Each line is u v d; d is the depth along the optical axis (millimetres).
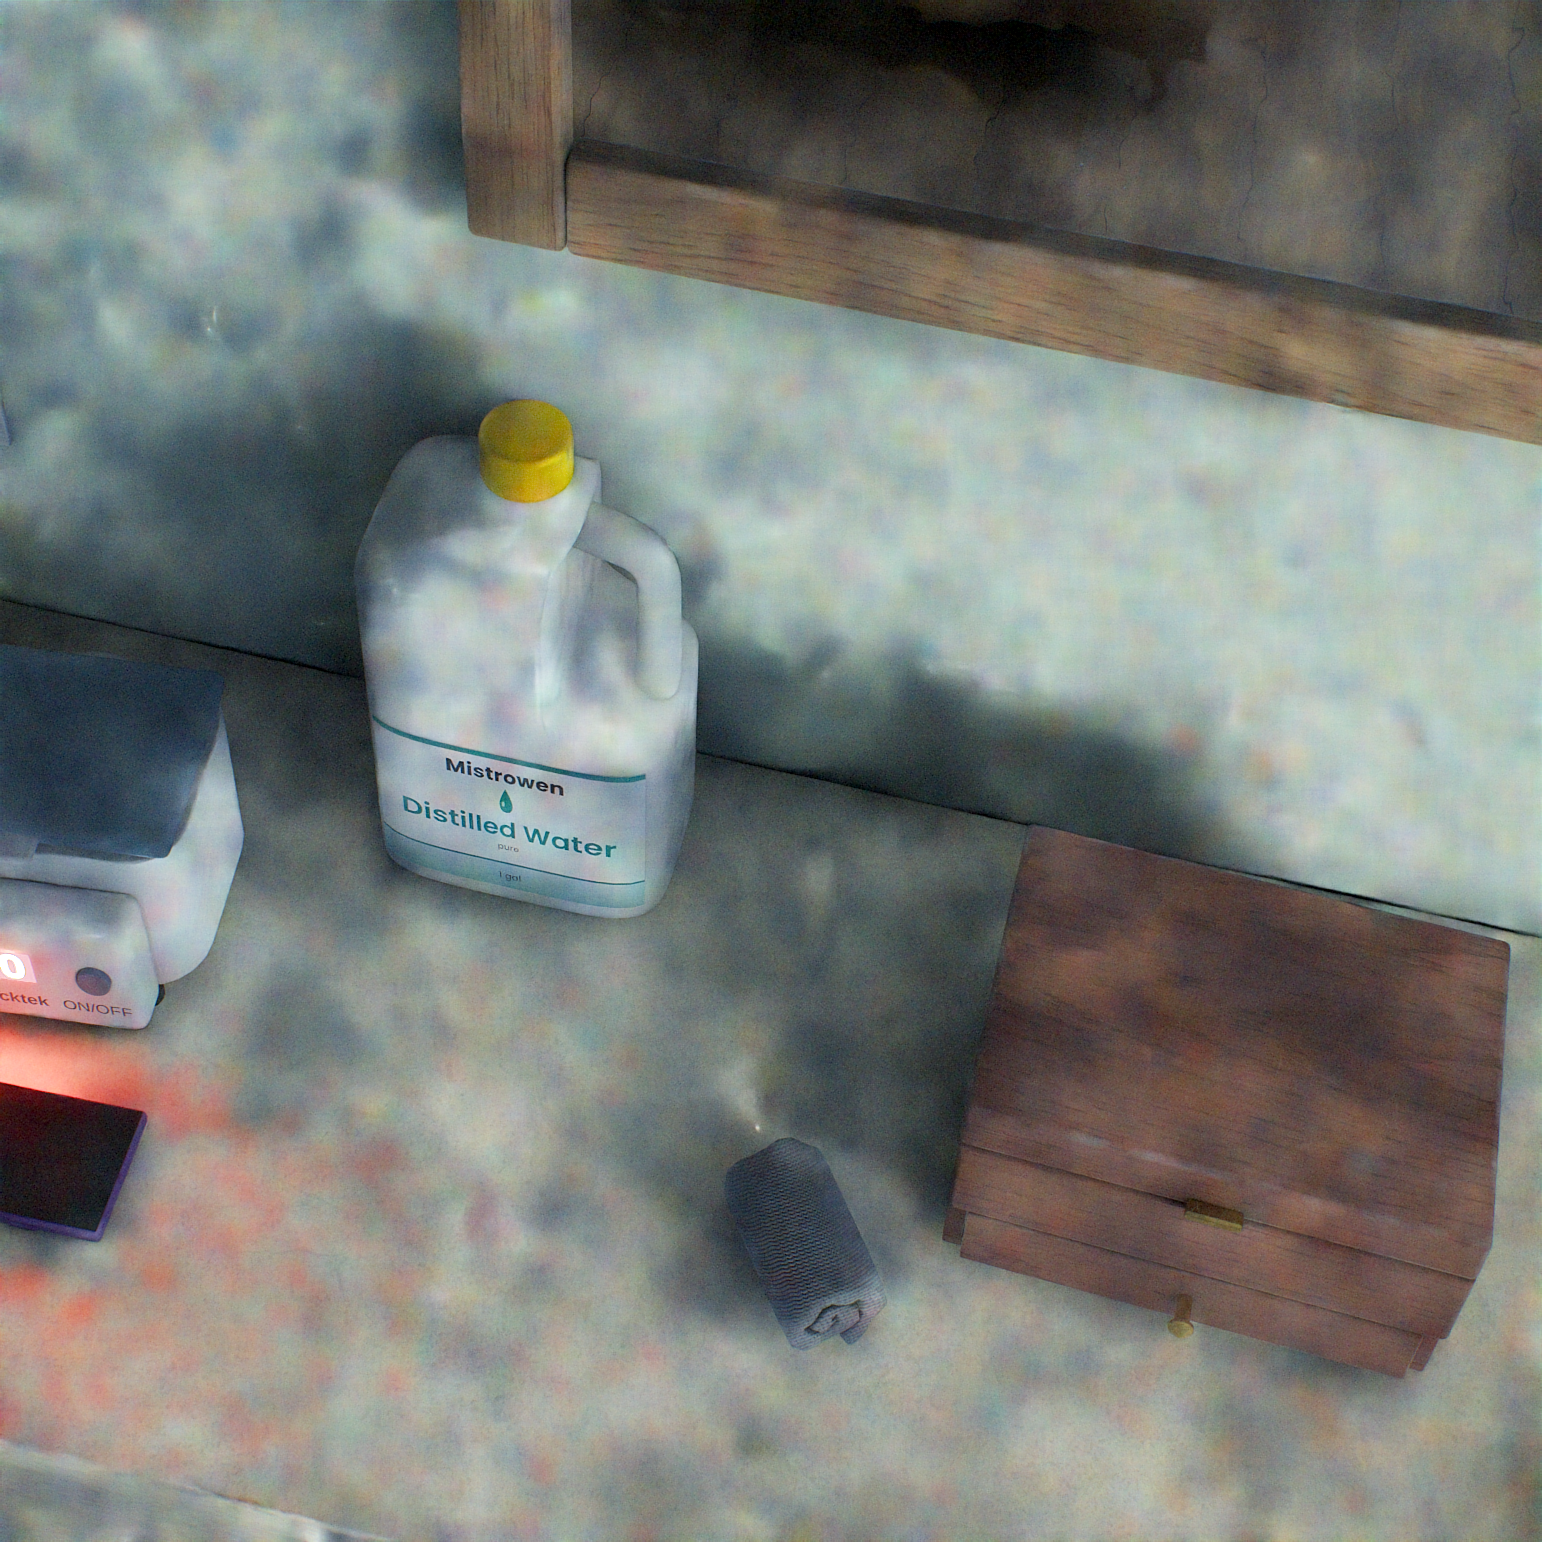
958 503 1233
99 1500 1181
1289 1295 1147
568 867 1298
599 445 1261
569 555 1200
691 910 1338
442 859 1319
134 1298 1177
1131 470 1192
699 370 1210
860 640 1318
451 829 1298
